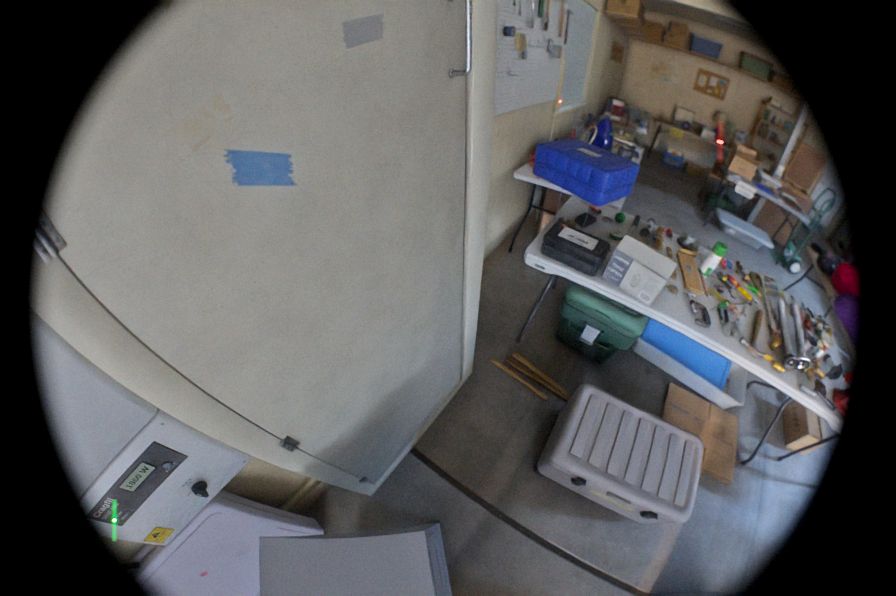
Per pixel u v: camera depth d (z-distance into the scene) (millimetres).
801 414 992
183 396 299
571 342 1662
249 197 283
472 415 1441
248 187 277
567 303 1463
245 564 685
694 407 1318
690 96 3494
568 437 990
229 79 198
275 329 399
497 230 2266
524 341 1747
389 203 483
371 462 975
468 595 870
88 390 213
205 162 223
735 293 982
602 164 1019
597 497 987
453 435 1373
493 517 1098
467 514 1113
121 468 269
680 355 1486
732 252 2376
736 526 836
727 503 935
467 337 1226
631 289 982
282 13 193
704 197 3307
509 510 1114
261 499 850
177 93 165
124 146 148
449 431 1387
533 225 2646
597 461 914
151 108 152
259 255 328
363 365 649
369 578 431
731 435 1158
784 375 681
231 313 326
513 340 1756
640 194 3195
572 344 1668
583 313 1413
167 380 273
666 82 3622
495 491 1177
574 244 1049
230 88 204
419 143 469
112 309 191
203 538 535
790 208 1799
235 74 199
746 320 875
